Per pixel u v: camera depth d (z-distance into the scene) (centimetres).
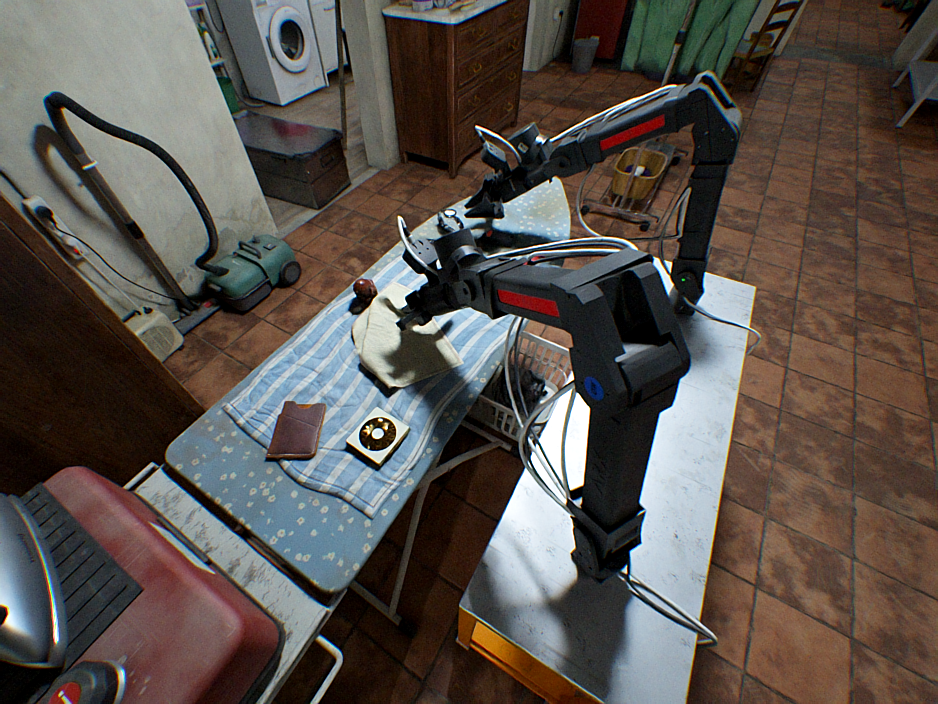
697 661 114.4
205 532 57.5
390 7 234.9
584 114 350.8
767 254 225.9
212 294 217.0
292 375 72.4
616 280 35.2
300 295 214.7
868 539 133.1
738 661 114.2
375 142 285.9
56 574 41.2
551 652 52.9
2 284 58.4
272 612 51.2
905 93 361.2
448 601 125.2
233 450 63.6
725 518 138.4
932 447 152.8
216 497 58.9
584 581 57.9
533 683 96.6
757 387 171.1
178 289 192.8
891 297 202.4
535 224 99.7
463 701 110.3
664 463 68.6
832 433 157.1
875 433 156.5
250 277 197.7
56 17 129.5
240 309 202.5
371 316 78.3
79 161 144.4
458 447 157.5
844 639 116.6
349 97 389.9
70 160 146.4
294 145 249.0
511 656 98.6
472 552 133.7
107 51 143.0
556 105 364.8
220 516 119.8
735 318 89.1
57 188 146.4
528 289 42.7
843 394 167.9
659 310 35.0
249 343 194.3
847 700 108.4
